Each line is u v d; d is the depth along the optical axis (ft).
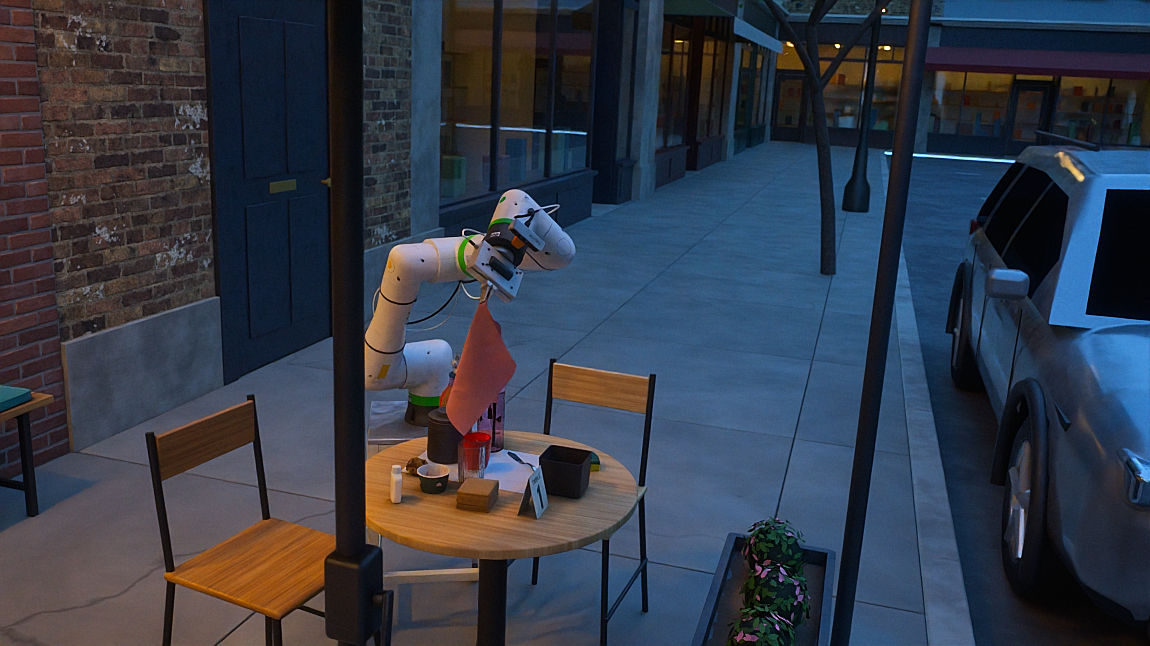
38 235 12.774
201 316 16.099
